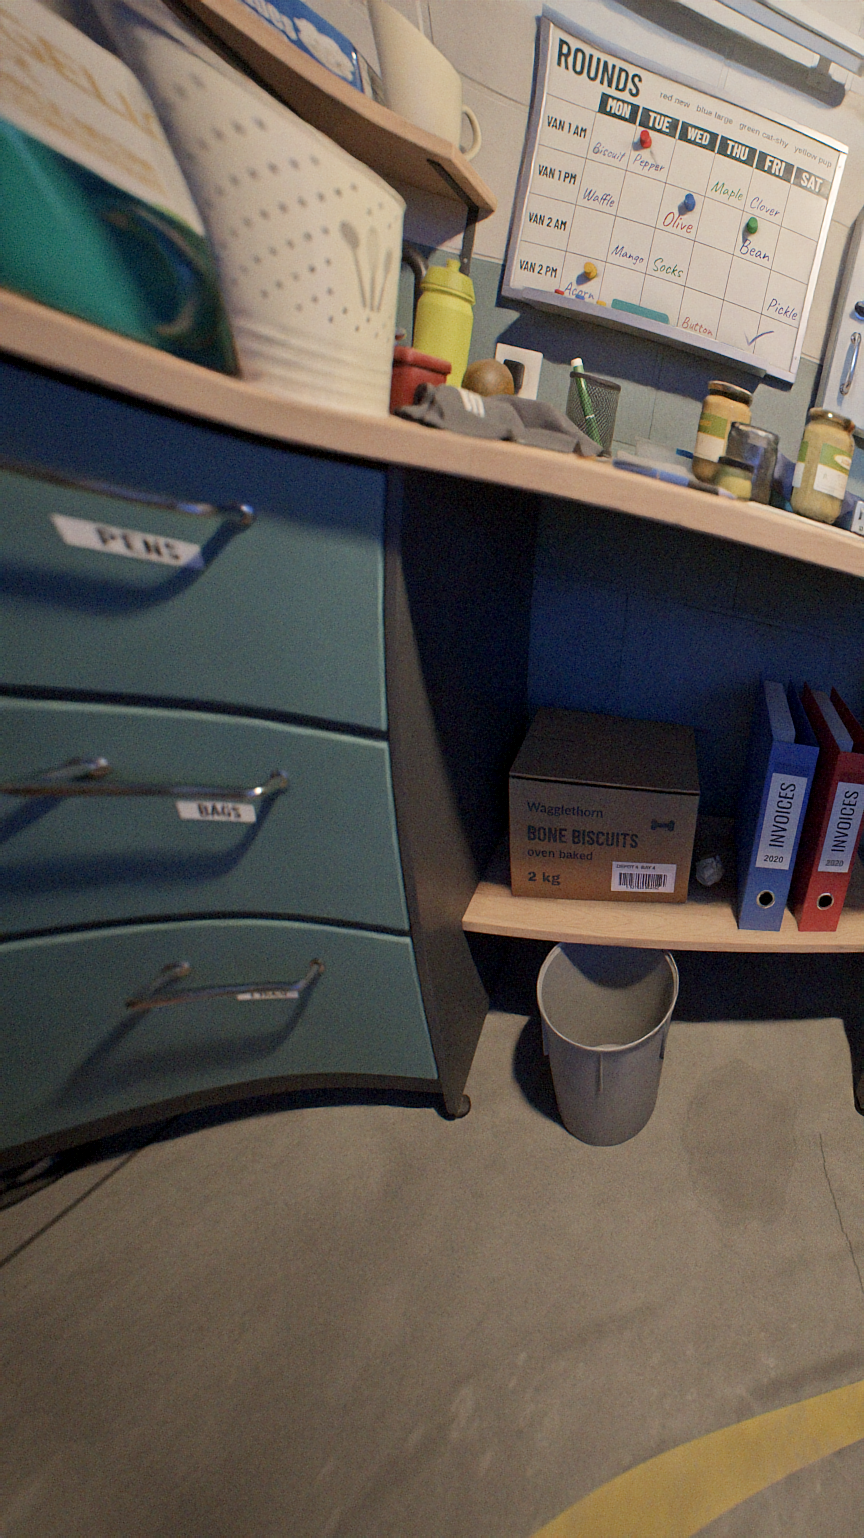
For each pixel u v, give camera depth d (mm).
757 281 807
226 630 355
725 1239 643
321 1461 393
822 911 882
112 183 303
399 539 393
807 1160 790
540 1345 463
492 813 765
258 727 386
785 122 720
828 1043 1016
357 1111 574
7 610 321
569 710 873
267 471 332
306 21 467
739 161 727
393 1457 396
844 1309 602
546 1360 456
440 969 570
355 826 450
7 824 360
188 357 331
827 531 527
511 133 611
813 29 609
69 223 298
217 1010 455
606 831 752
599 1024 826
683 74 646
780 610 1032
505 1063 739
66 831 369
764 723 851
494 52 573
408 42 477
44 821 364
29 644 328
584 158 651
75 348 275
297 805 420
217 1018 457
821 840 830
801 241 804
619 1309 519
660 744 878
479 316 690
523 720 898
